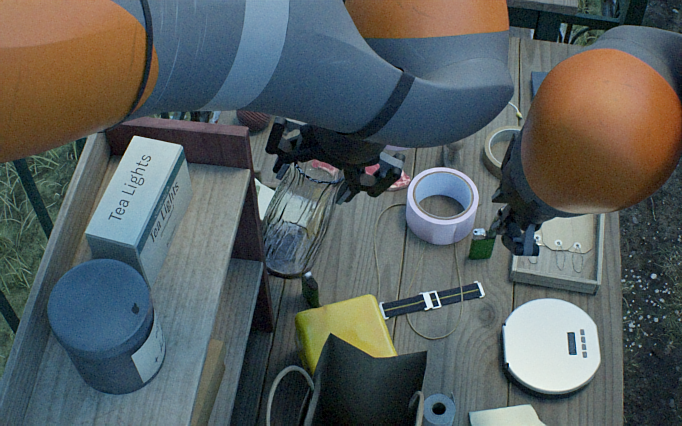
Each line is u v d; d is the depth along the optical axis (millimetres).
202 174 880
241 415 1093
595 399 1101
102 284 704
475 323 1170
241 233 981
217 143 860
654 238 2284
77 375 748
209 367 877
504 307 1184
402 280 1211
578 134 640
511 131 1340
